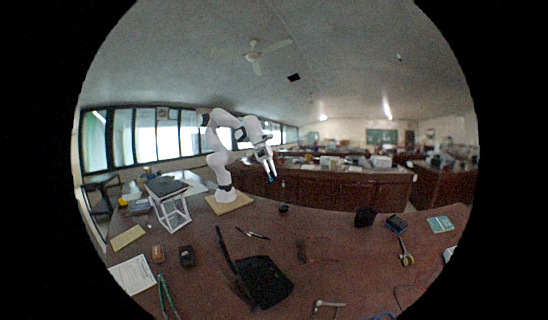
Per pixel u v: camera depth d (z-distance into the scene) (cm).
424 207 82.1
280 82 270.1
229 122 75.8
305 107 513.6
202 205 76.6
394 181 112.7
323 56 170.7
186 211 53.3
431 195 71.1
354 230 45.6
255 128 61.7
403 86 178.2
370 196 133.0
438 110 170.2
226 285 21.6
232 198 85.2
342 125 845.4
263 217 67.9
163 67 100.3
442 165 59.7
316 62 194.9
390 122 633.6
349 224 51.4
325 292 18.0
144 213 45.2
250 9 68.7
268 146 63.1
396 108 375.4
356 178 144.6
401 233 28.5
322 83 294.2
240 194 97.4
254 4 62.1
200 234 46.3
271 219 65.7
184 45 86.5
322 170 169.5
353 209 146.9
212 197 88.4
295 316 10.8
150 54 62.5
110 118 68.7
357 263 25.9
